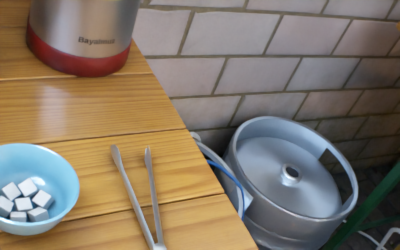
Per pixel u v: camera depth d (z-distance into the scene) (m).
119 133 0.665
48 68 0.695
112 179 0.614
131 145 0.658
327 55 1.400
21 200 0.534
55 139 0.623
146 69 0.763
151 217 0.599
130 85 0.729
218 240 0.611
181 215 0.616
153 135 0.682
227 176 1.270
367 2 1.281
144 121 0.693
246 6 1.125
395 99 1.765
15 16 0.741
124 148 0.651
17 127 0.615
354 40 1.390
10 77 0.662
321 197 1.384
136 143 0.663
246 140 1.441
